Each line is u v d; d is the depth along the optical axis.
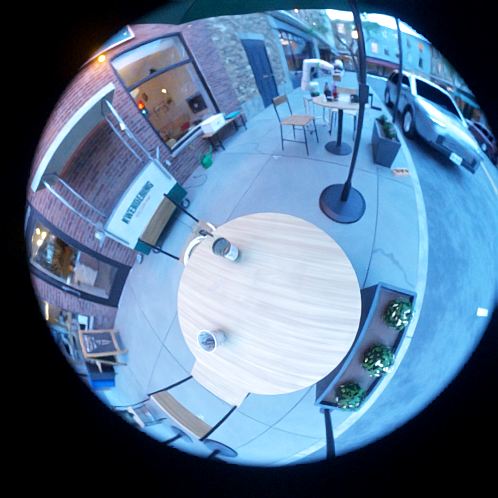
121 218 1.012
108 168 1.018
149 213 1.334
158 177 1.310
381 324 0.473
